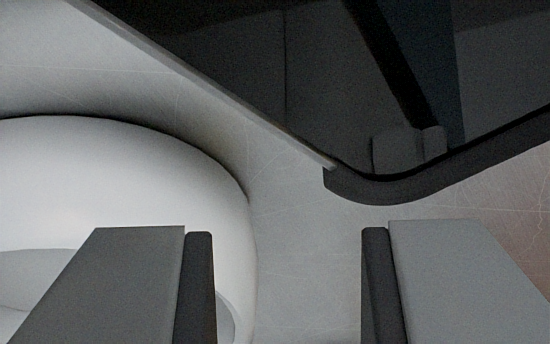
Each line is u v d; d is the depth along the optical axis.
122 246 0.092
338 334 0.497
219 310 0.433
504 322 0.081
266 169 0.402
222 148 0.392
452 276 0.087
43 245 0.350
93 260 0.090
